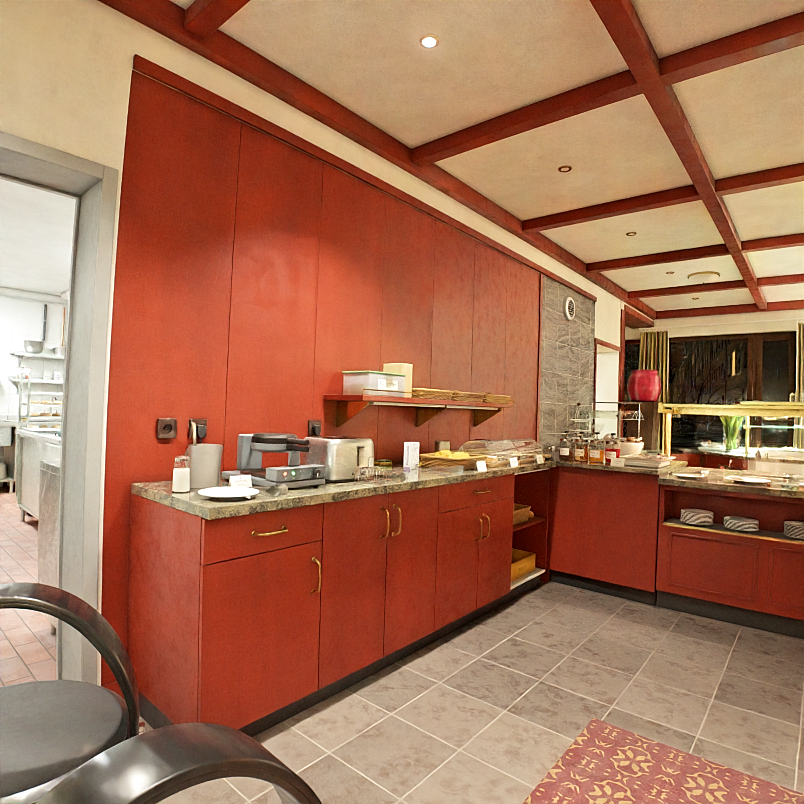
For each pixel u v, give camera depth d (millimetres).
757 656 2539
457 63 2380
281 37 2231
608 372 6706
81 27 1815
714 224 4218
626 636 2793
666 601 3217
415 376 3382
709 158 3133
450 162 3382
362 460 2341
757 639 2744
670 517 3370
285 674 1867
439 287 3577
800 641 2707
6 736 140
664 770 1687
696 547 3088
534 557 3596
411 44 2259
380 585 2266
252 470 2191
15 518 4906
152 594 1847
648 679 2319
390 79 2521
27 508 4648
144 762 77
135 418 2015
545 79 2467
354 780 1623
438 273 3567
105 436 1928
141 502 1931
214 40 2164
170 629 1749
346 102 2732
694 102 2569
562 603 3287
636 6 1959
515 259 4413
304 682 1937
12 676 2099
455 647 2626
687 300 7025
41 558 2519
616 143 3033
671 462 3747
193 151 2181
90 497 1875
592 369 5889
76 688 169
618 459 3420
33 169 1807
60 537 2012
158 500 1836
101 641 148
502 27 2128
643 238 4661
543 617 3050
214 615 1648
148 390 2054
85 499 1862
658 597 3250
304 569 1936
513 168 3429
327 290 2788
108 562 1935
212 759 80
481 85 2542
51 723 148
